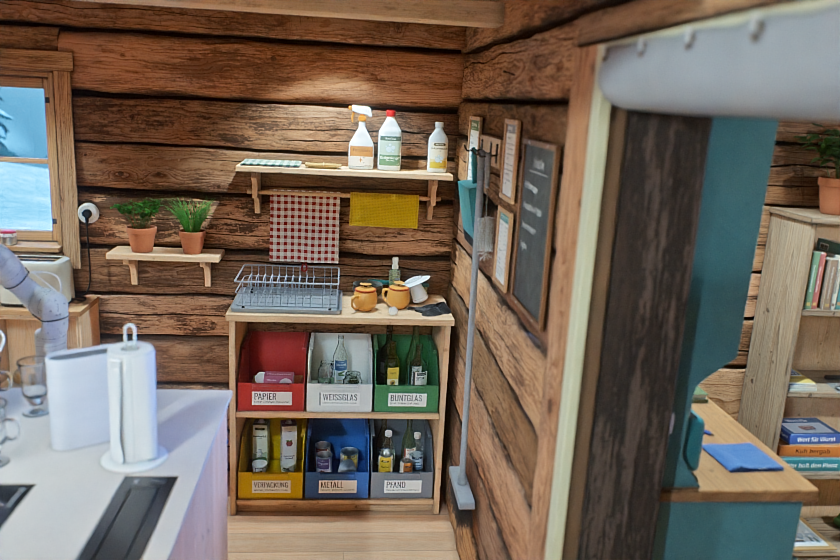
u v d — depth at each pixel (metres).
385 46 3.296
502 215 2.313
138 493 1.613
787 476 1.888
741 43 0.899
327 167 3.137
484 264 2.646
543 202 1.846
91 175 3.219
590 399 1.602
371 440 3.340
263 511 3.261
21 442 1.812
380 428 3.592
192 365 3.471
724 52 0.935
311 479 3.231
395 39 3.209
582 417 1.610
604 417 1.604
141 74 3.145
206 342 3.467
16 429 1.878
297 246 3.269
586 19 1.597
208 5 2.352
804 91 0.791
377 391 3.166
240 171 3.276
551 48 1.849
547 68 1.887
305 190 3.322
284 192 3.200
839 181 2.708
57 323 2.401
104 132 3.185
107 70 3.127
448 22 2.453
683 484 1.799
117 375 1.662
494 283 2.457
